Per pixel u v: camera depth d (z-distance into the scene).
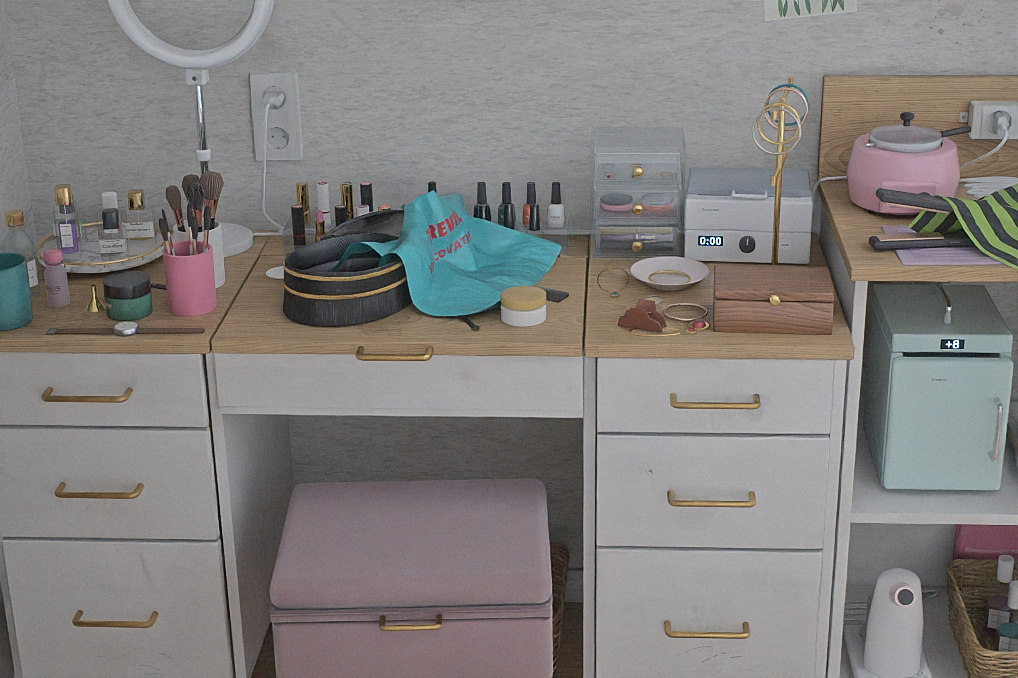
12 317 2.437
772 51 2.725
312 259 2.565
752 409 2.367
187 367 2.430
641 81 2.757
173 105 2.818
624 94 2.767
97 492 2.483
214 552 2.549
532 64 2.756
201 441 2.476
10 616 2.640
